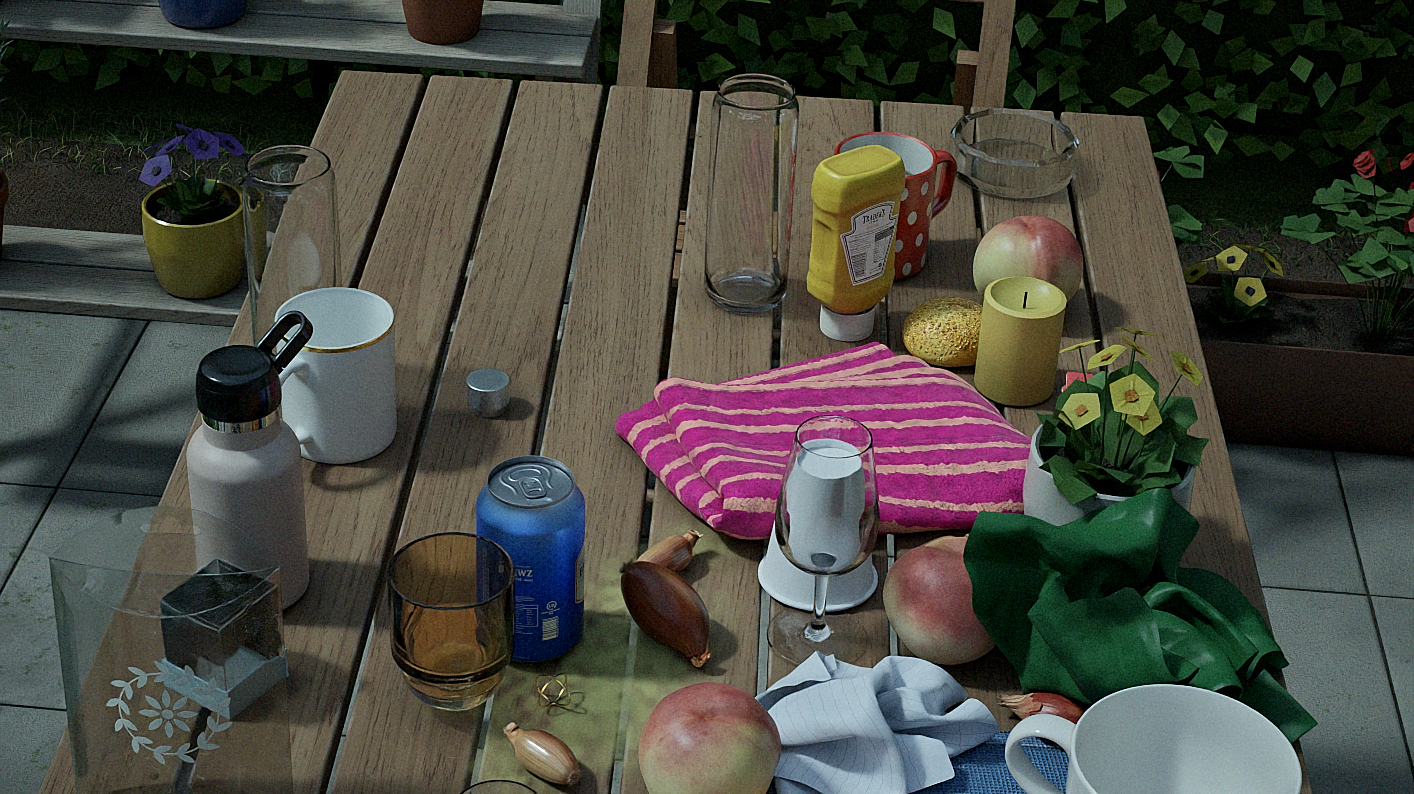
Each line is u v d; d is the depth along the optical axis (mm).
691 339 1759
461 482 1590
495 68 2592
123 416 2952
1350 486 2939
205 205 2586
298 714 1382
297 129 3642
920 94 3449
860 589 1490
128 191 3447
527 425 1652
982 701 1419
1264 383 2946
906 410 1631
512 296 1802
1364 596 2746
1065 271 1767
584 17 2691
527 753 1337
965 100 2601
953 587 1403
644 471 1611
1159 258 1897
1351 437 2987
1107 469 1447
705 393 1632
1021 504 1570
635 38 2591
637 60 2593
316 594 1479
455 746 1364
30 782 2380
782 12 3432
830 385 1654
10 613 2609
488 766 1351
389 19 2664
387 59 2597
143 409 2967
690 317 1787
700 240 1889
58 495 2802
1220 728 1296
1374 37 3353
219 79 3518
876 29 3407
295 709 1385
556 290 1812
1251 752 1286
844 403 1635
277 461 1403
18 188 3444
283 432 1417
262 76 3521
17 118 3645
